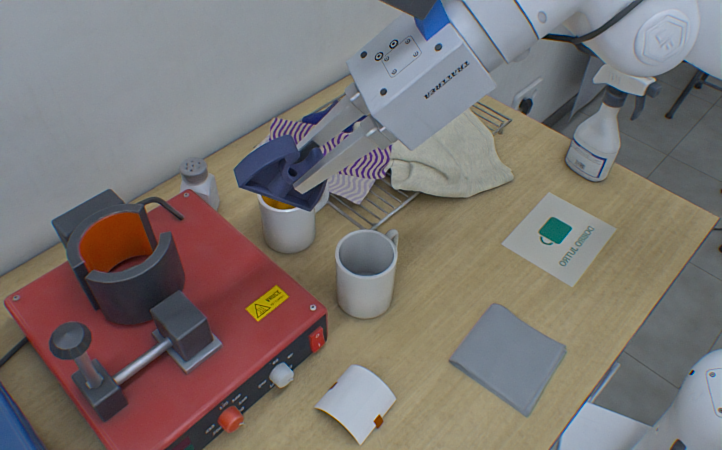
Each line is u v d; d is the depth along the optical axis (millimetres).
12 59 706
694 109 2450
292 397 729
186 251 779
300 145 519
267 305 723
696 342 1699
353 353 771
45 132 787
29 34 705
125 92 844
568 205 959
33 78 737
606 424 815
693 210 956
